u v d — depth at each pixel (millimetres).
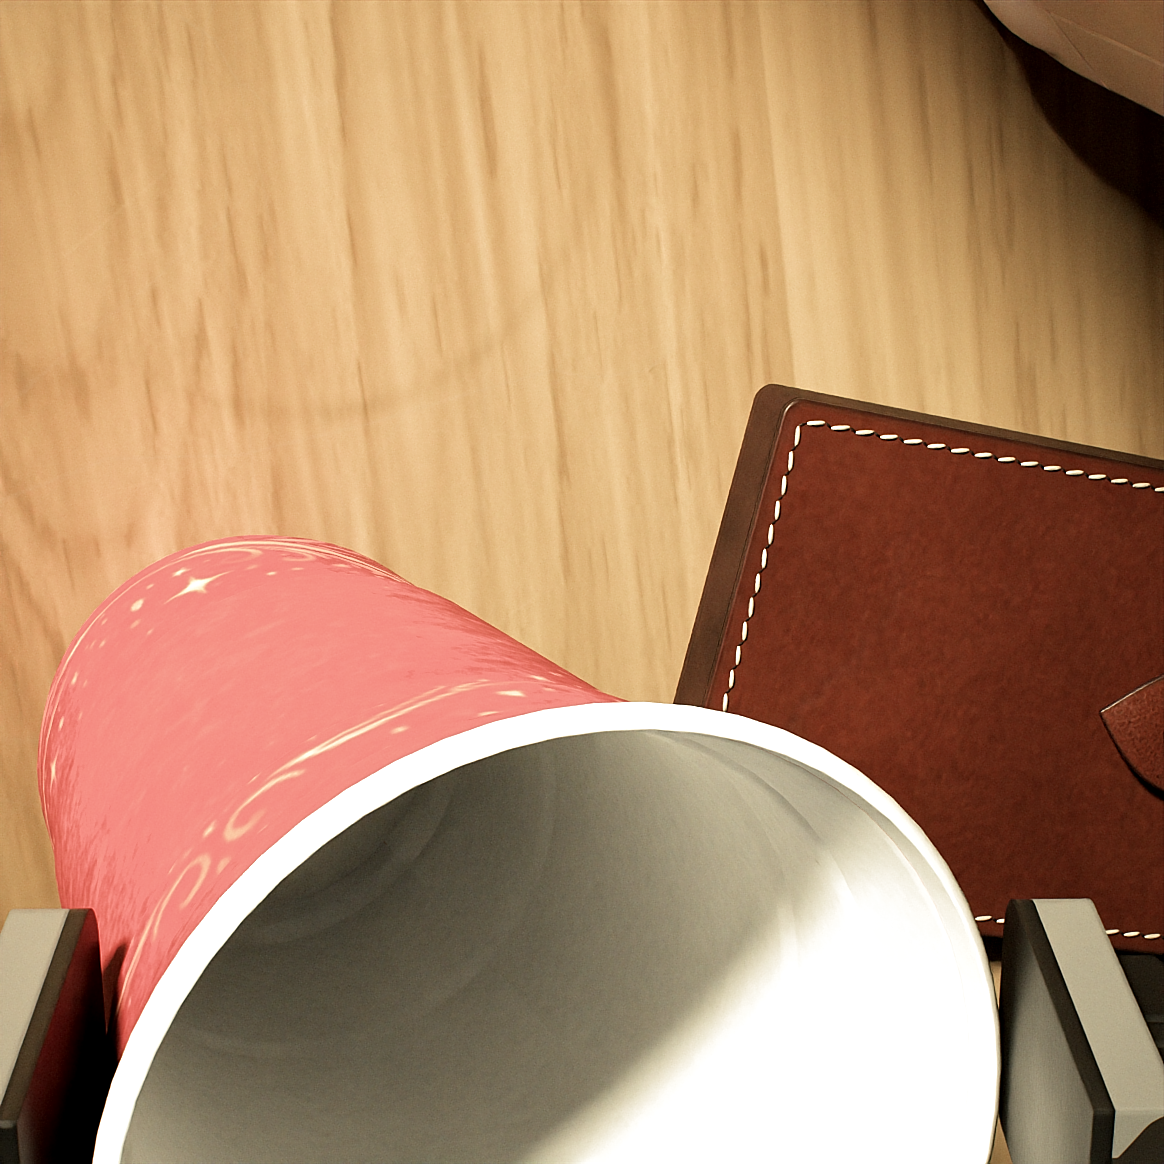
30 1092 197
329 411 305
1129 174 334
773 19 311
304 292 300
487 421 313
